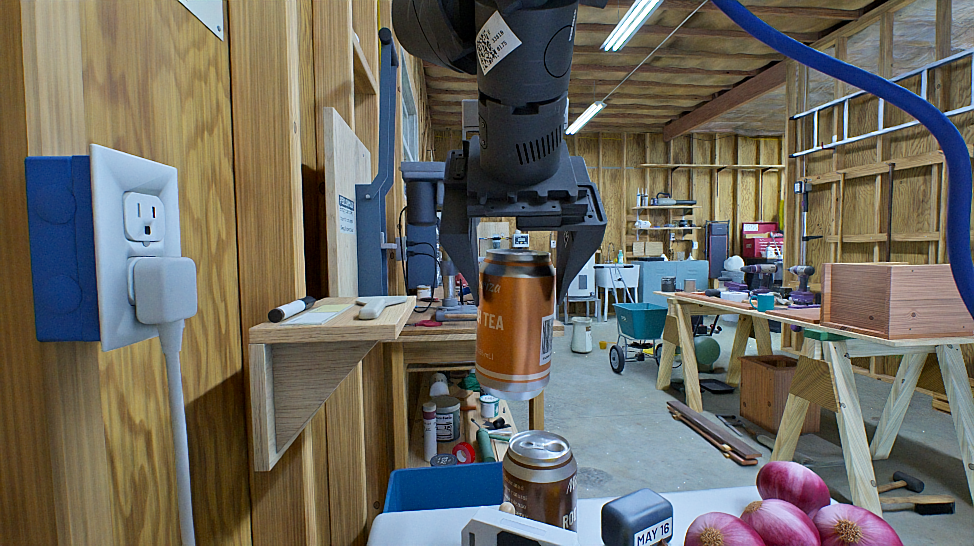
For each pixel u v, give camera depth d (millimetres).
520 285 324
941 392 1921
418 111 3807
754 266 2633
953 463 2101
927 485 1917
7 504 238
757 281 5807
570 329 5776
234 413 613
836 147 3765
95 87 376
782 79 4371
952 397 1806
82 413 257
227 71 610
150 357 442
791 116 4300
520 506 345
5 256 232
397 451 1418
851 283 1731
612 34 3197
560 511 342
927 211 3118
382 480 1489
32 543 241
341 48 1012
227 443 592
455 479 1194
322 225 1030
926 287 1559
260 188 626
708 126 6520
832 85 4917
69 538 246
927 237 3001
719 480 2007
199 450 525
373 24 1406
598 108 4865
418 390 3119
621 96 5437
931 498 1706
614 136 6867
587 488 1963
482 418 2197
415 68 3368
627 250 6985
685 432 2535
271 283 635
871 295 1648
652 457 2241
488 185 279
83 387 259
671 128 6580
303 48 943
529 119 246
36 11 231
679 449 2324
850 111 3711
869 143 3548
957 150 133
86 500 258
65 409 246
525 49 218
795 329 4041
